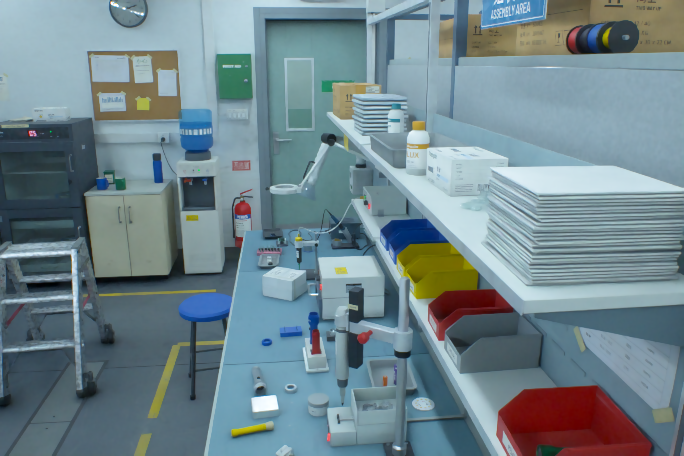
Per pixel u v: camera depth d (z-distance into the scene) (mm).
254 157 4953
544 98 1298
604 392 910
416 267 1560
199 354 3479
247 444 1449
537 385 1075
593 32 1255
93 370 3286
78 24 4510
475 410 998
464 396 1042
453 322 1241
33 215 4323
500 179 784
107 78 4632
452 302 1341
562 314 668
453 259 1570
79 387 2967
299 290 2374
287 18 4673
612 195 662
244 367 1820
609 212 669
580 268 683
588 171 784
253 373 1744
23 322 3898
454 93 1960
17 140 4187
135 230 4493
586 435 921
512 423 923
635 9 1375
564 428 934
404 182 1284
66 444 2639
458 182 1143
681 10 1394
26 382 3157
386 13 2511
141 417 2851
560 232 673
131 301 4254
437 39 1817
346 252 2928
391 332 1321
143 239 4520
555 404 920
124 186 4478
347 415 1497
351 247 2984
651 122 924
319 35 4892
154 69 4656
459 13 1895
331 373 1785
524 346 1120
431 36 1812
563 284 691
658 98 904
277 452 1412
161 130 4804
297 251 2564
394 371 1705
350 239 2994
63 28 4505
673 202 671
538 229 661
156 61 4641
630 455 778
